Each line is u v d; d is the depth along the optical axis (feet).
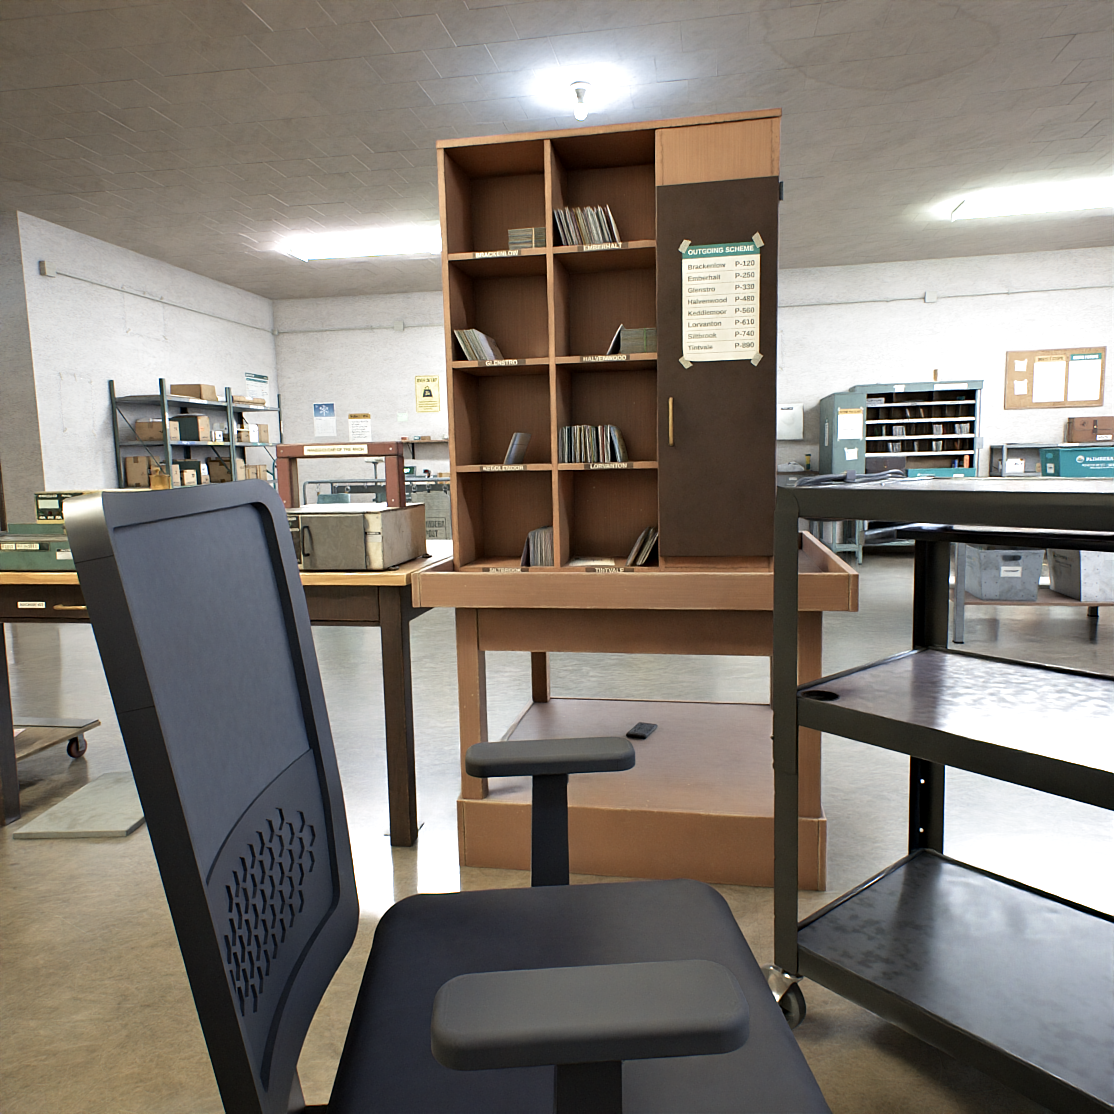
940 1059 5.194
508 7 12.052
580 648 7.326
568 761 3.976
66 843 8.420
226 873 2.832
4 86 14.369
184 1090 5.090
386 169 18.544
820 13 12.462
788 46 13.422
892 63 14.137
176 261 26.626
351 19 12.299
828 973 5.056
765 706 10.267
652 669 14.506
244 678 3.365
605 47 13.272
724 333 7.413
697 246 7.373
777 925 5.299
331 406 33.188
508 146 7.716
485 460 8.905
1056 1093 4.130
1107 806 3.831
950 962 5.081
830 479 5.381
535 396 8.734
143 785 2.228
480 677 7.550
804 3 12.173
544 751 4.053
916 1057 5.212
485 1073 2.750
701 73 14.260
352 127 16.202
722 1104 2.617
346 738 11.298
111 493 2.387
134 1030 5.634
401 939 3.534
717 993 2.228
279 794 3.447
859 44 13.441
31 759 10.856
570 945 3.431
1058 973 4.974
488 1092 2.675
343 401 33.082
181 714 2.764
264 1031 2.885
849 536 30.113
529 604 7.096
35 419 21.771
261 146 17.101
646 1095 2.652
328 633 18.186
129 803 9.184
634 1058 2.109
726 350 7.427
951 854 7.745
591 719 9.909
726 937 3.501
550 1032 2.100
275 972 3.119
